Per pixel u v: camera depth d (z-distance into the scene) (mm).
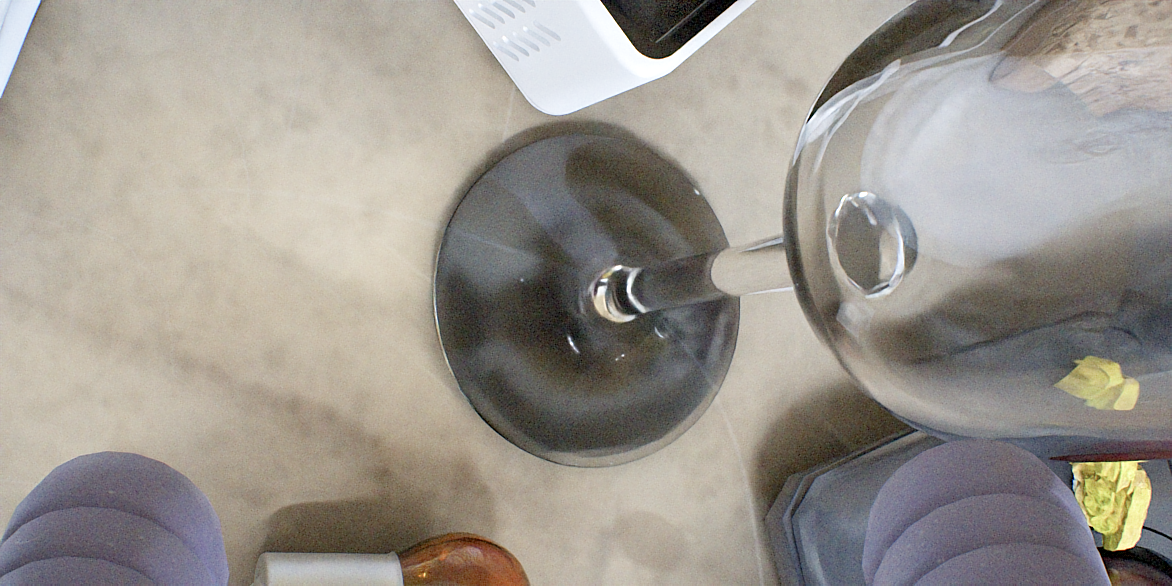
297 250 340
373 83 348
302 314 339
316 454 338
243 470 333
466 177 354
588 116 365
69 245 323
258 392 335
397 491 344
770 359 376
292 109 341
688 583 366
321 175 343
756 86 380
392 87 349
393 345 346
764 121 380
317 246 341
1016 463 146
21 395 318
